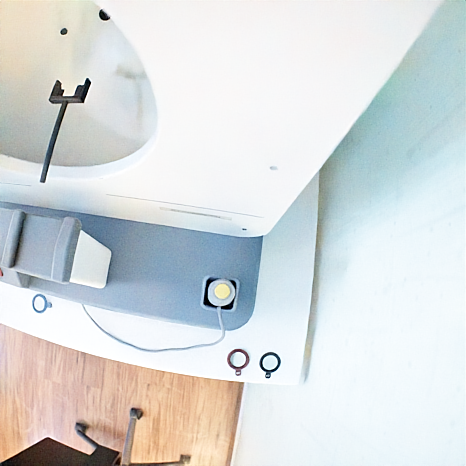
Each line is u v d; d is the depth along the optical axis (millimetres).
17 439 956
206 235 439
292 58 116
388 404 242
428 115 244
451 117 205
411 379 221
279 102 150
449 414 154
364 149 409
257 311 494
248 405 958
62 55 312
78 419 1046
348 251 431
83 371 1107
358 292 376
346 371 357
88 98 360
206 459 1063
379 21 82
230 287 322
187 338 474
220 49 116
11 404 1006
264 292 503
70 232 270
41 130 353
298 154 200
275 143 192
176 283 419
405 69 281
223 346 476
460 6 147
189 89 148
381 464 209
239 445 951
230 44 113
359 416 288
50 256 274
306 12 88
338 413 341
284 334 489
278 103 151
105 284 409
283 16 93
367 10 78
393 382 248
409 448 182
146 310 407
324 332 466
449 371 174
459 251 194
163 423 1090
